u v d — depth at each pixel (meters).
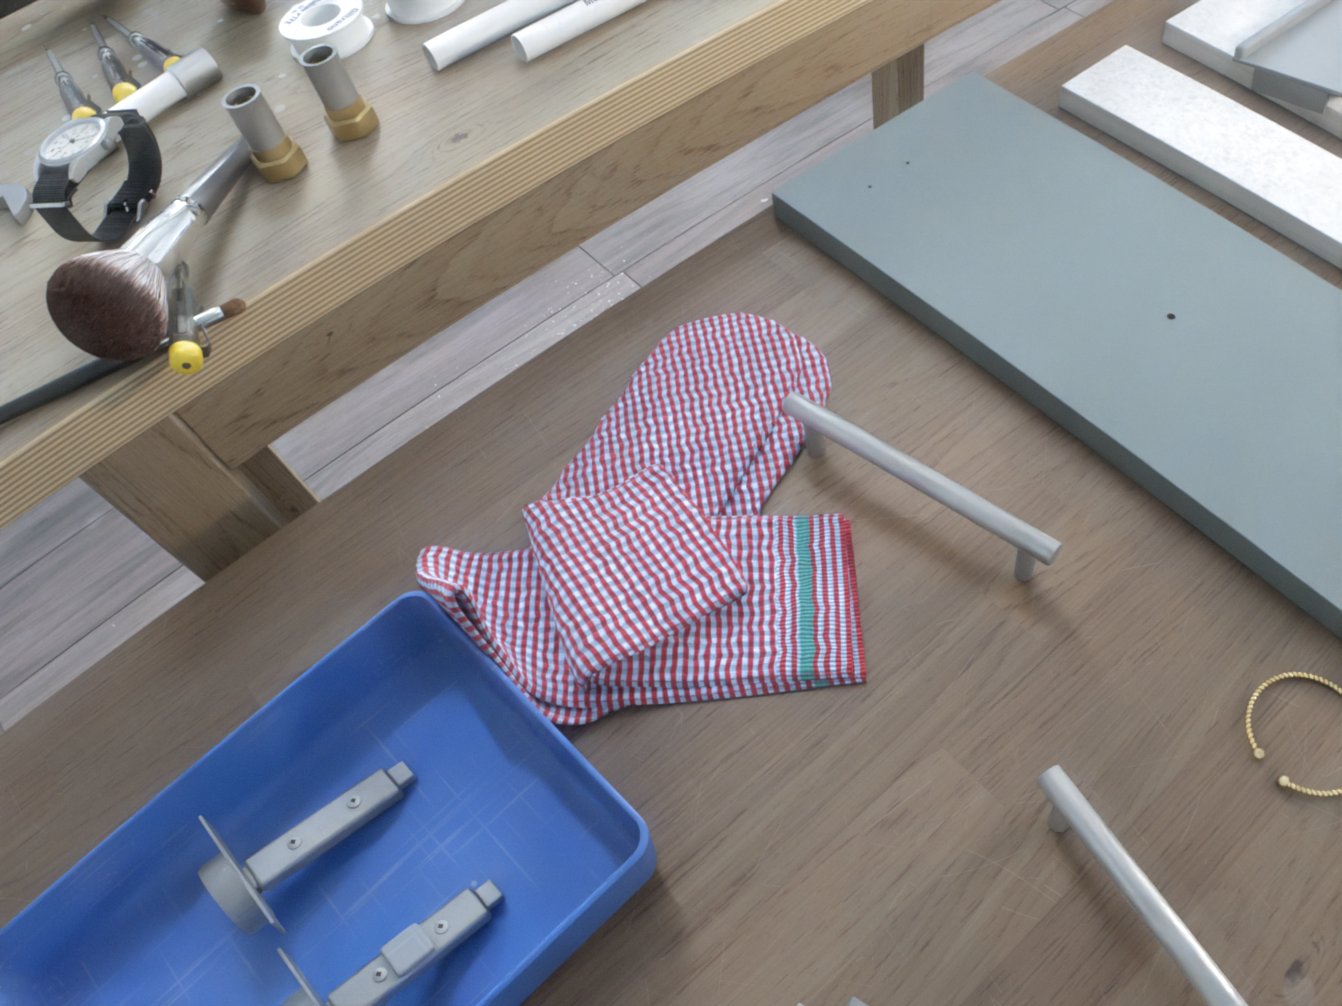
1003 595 0.453
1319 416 0.477
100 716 0.431
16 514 0.418
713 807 0.408
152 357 0.425
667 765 0.417
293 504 1.091
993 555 0.463
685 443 0.488
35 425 0.408
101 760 0.421
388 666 0.426
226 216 0.470
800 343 0.523
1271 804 0.405
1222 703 0.427
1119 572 0.458
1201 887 0.390
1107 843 0.365
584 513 0.452
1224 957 0.377
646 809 0.408
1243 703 0.427
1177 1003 0.370
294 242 0.458
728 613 0.442
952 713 0.427
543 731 0.398
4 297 0.449
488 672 0.410
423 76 0.520
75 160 0.424
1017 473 0.485
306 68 0.458
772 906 0.389
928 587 0.456
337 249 0.456
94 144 0.428
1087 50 0.653
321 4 0.534
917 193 0.557
